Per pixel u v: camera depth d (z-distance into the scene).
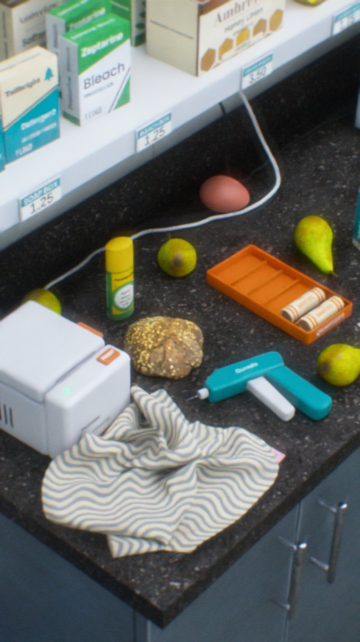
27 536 1.650
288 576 1.863
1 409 1.684
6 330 1.684
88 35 1.498
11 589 1.764
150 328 1.822
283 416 1.733
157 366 1.796
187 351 1.814
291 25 1.759
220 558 1.566
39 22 1.589
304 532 1.833
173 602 1.516
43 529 1.601
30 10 1.568
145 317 1.903
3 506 1.643
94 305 1.921
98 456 1.646
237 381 1.765
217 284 1.948
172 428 1.669
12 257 1.871
